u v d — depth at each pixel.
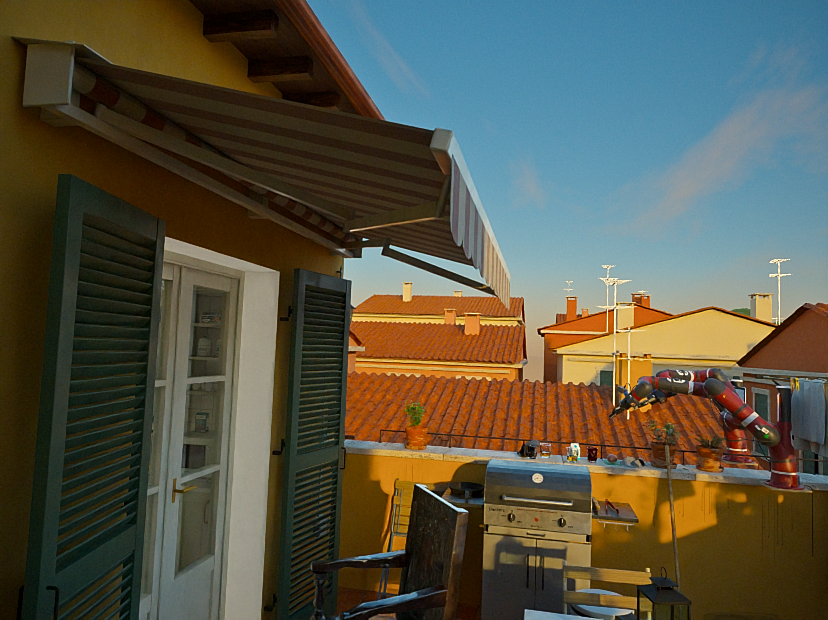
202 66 2.694
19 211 1.772
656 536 3.988
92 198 1.777
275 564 3.563
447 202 2.303
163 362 2.879
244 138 2.190
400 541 4.352
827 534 3.777
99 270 1.878
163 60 2.420
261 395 3.494
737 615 3.849
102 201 1.834
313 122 1.720
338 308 4.022
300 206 3.398
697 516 3.944
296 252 3.765
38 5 1.821
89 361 1.836
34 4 1.807
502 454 4.383
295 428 3.529
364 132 1.675
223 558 3.405
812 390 3.466
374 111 3.688
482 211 2.220
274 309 3.520
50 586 1.620
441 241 3.432
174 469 2.948
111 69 1.766
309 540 4.087
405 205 2.619
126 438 2.063
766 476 3.930
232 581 3.442
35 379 1.841
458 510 2.704
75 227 1.692
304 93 3.484
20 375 1.788
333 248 4.063
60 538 1.951
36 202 1.830
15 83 1.749
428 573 2.854
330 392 3.907
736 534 3.887
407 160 1.846
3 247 1.722
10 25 1.728
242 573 3.433
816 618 3.753
